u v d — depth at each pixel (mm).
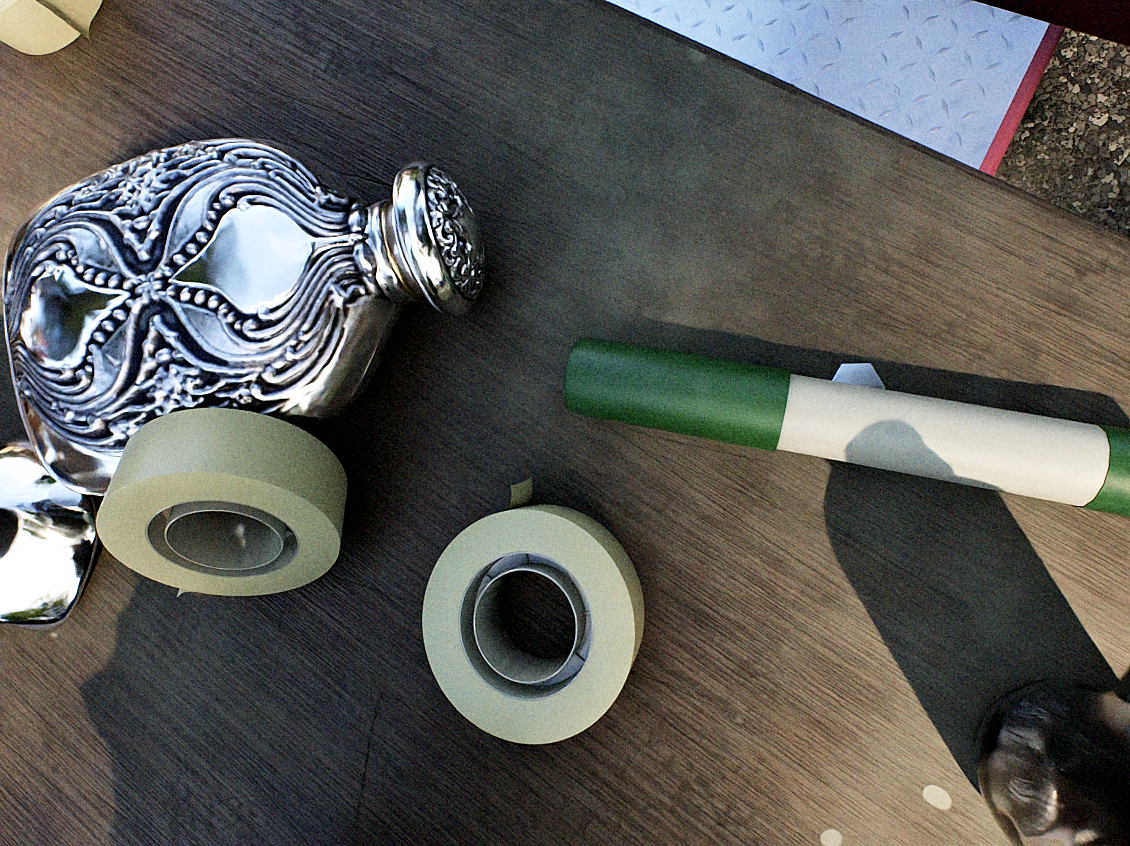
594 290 176
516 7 185
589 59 179
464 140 187
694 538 168
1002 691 150
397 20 194
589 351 159
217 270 154
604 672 152
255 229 154
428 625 163
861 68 748
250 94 205
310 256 154
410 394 188
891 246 160
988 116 715
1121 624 145
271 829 193
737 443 155
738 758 163
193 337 155
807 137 165
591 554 154
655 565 170
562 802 173
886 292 159
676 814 166
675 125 173
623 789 169
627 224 175
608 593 153
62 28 217
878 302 160
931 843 153
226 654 199
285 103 202
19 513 192
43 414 167
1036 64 707
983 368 154
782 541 163
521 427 180
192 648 202
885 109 740
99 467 168
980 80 718
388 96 193
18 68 228
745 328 167
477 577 163
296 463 156
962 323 155
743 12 781
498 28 186
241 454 148
